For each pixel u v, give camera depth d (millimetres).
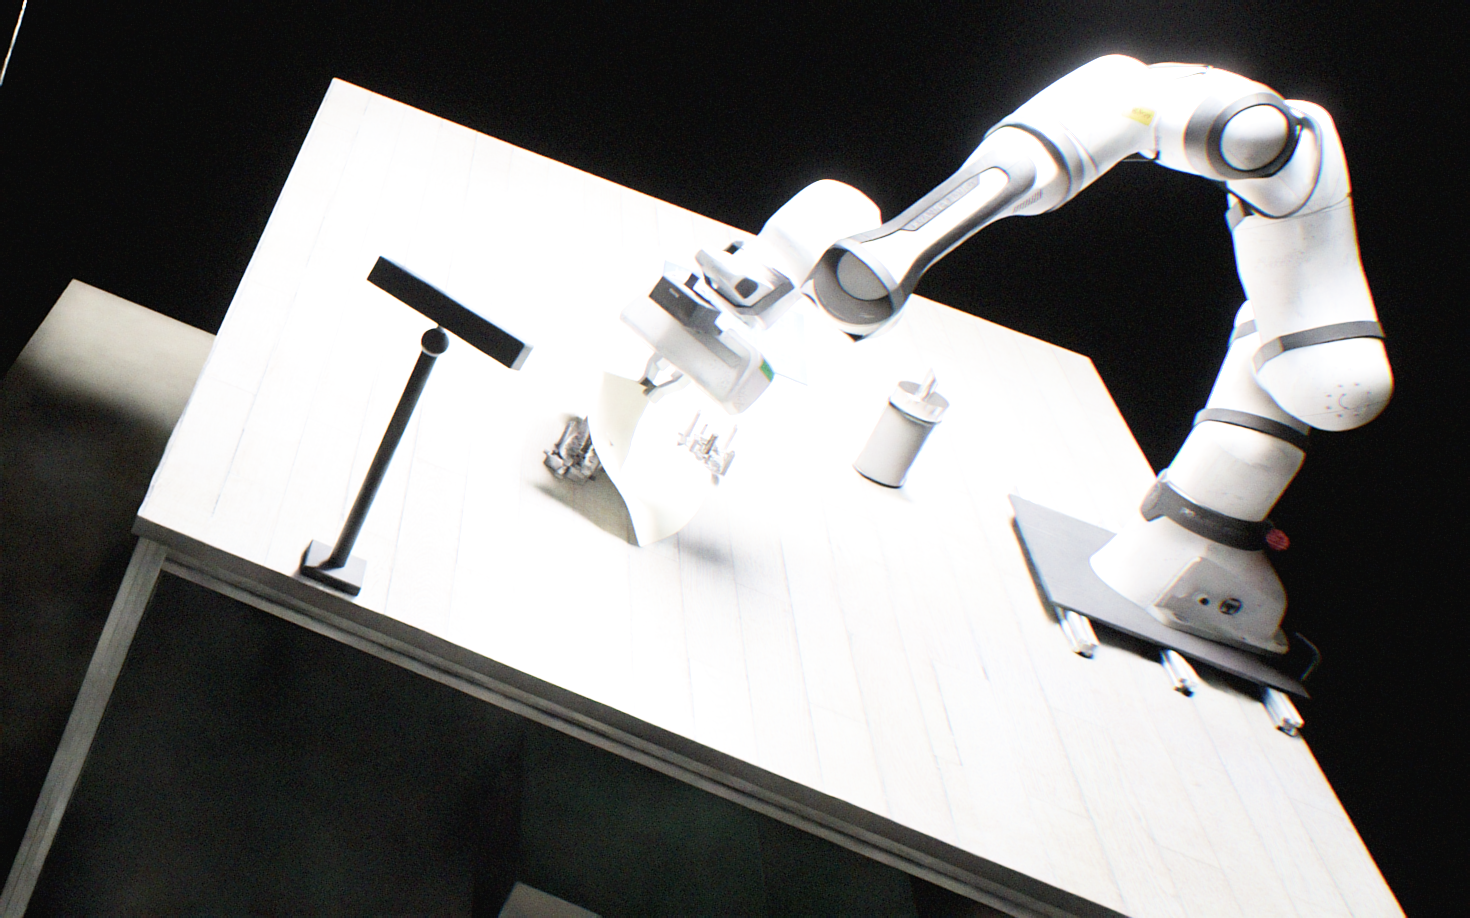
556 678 2038
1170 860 2104
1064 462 3012
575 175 3511
